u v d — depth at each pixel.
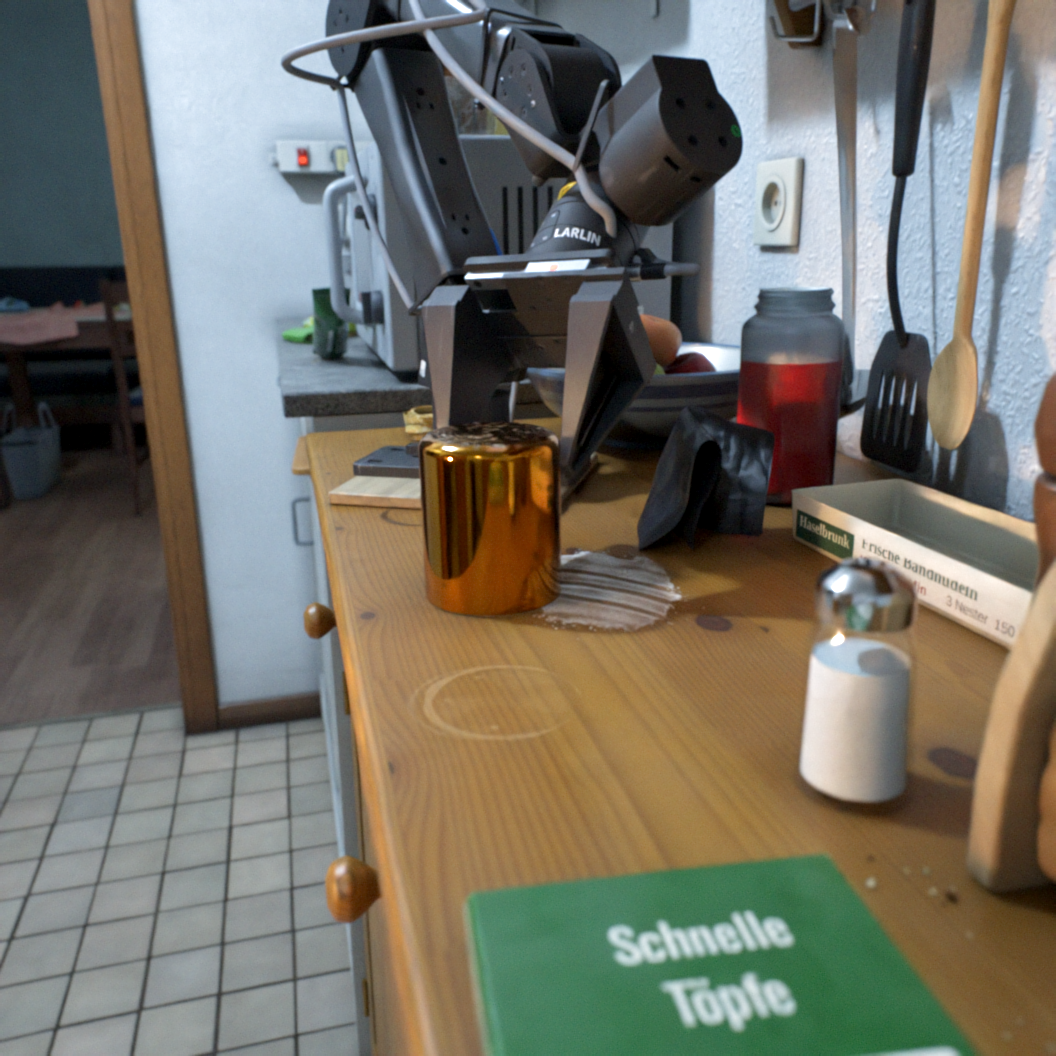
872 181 0.834
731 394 0.870
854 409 0.795
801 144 0.937
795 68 0.938
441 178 0.767
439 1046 0.256
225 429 2.040
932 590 0.526
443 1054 0.254
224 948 1.539
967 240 0.626
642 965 0.260
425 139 0.771
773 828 0.344
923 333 0.784
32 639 2.728
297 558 2.147
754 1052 0.233
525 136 0.598
